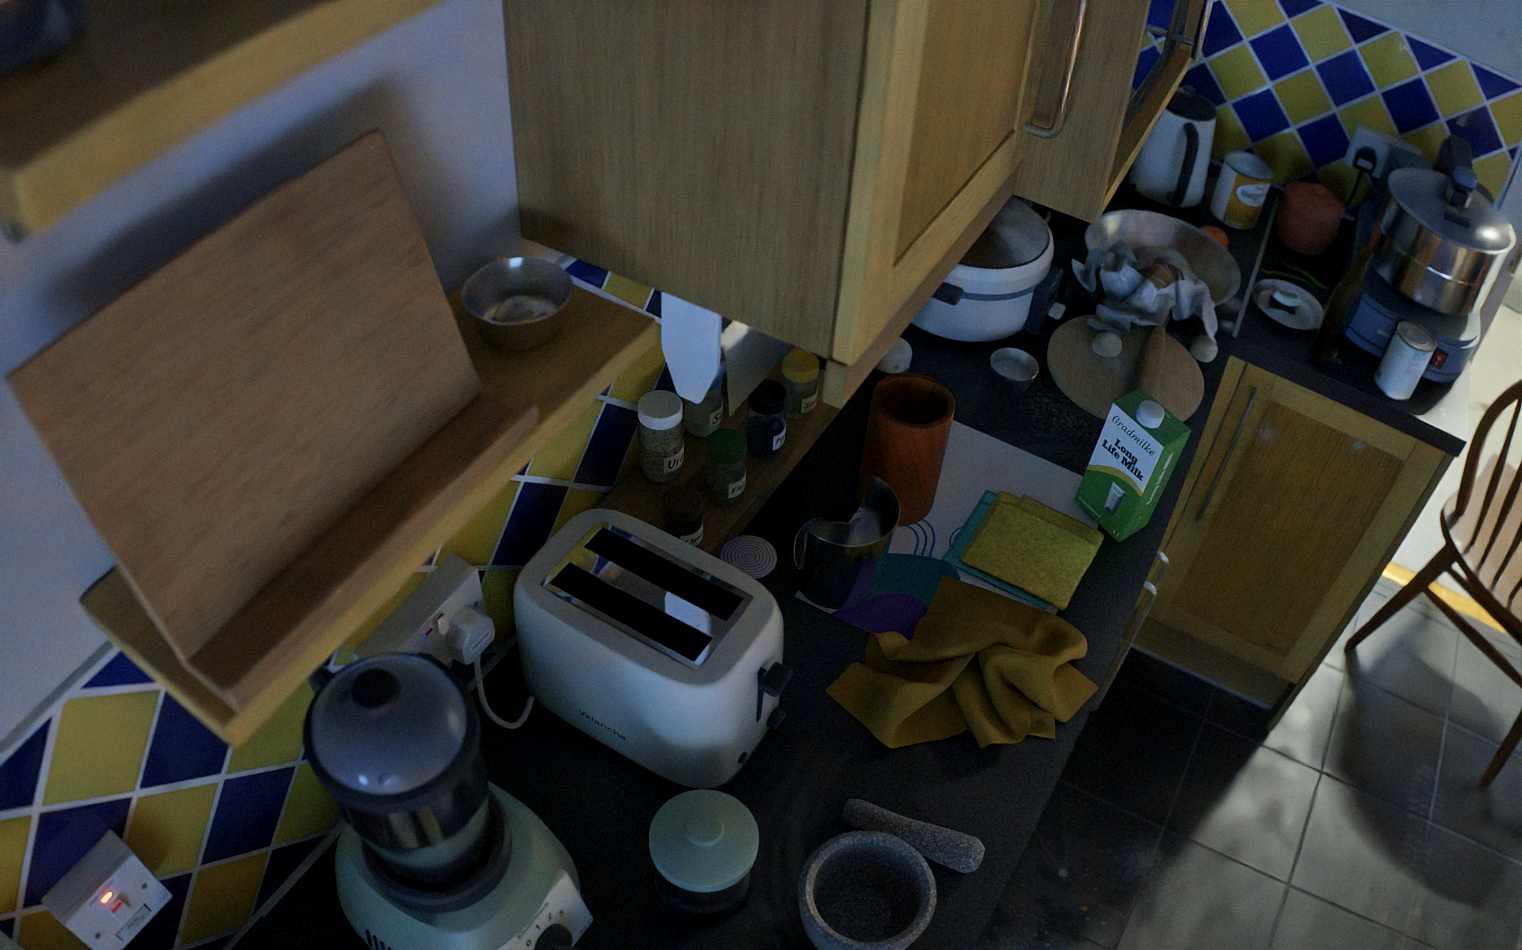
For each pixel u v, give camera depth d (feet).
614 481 4.368
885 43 2.194
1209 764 7.003
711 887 3.113
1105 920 6.217
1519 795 6.606
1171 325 5.625
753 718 3.588
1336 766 6.929
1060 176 3.618
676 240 2.875
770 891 3.429
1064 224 6.220
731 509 4.431
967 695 3.894
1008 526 4.520
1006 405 5.127
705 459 4.320
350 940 3.236
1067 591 4.277
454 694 2.704
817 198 2.541
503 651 4.075
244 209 2.046
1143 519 4.503
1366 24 5.763
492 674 4.016
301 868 3.391
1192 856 6.504
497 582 3.862
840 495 4.698
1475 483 6.946
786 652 4.120
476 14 2.630
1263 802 6.761
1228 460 5.986
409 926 2.840
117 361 1.858
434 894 2.812
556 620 3.448
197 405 2.020
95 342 1.813
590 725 3.727
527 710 3.847
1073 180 3.598
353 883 2.933
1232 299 5.829
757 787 3.710
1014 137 3.402
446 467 2.491
